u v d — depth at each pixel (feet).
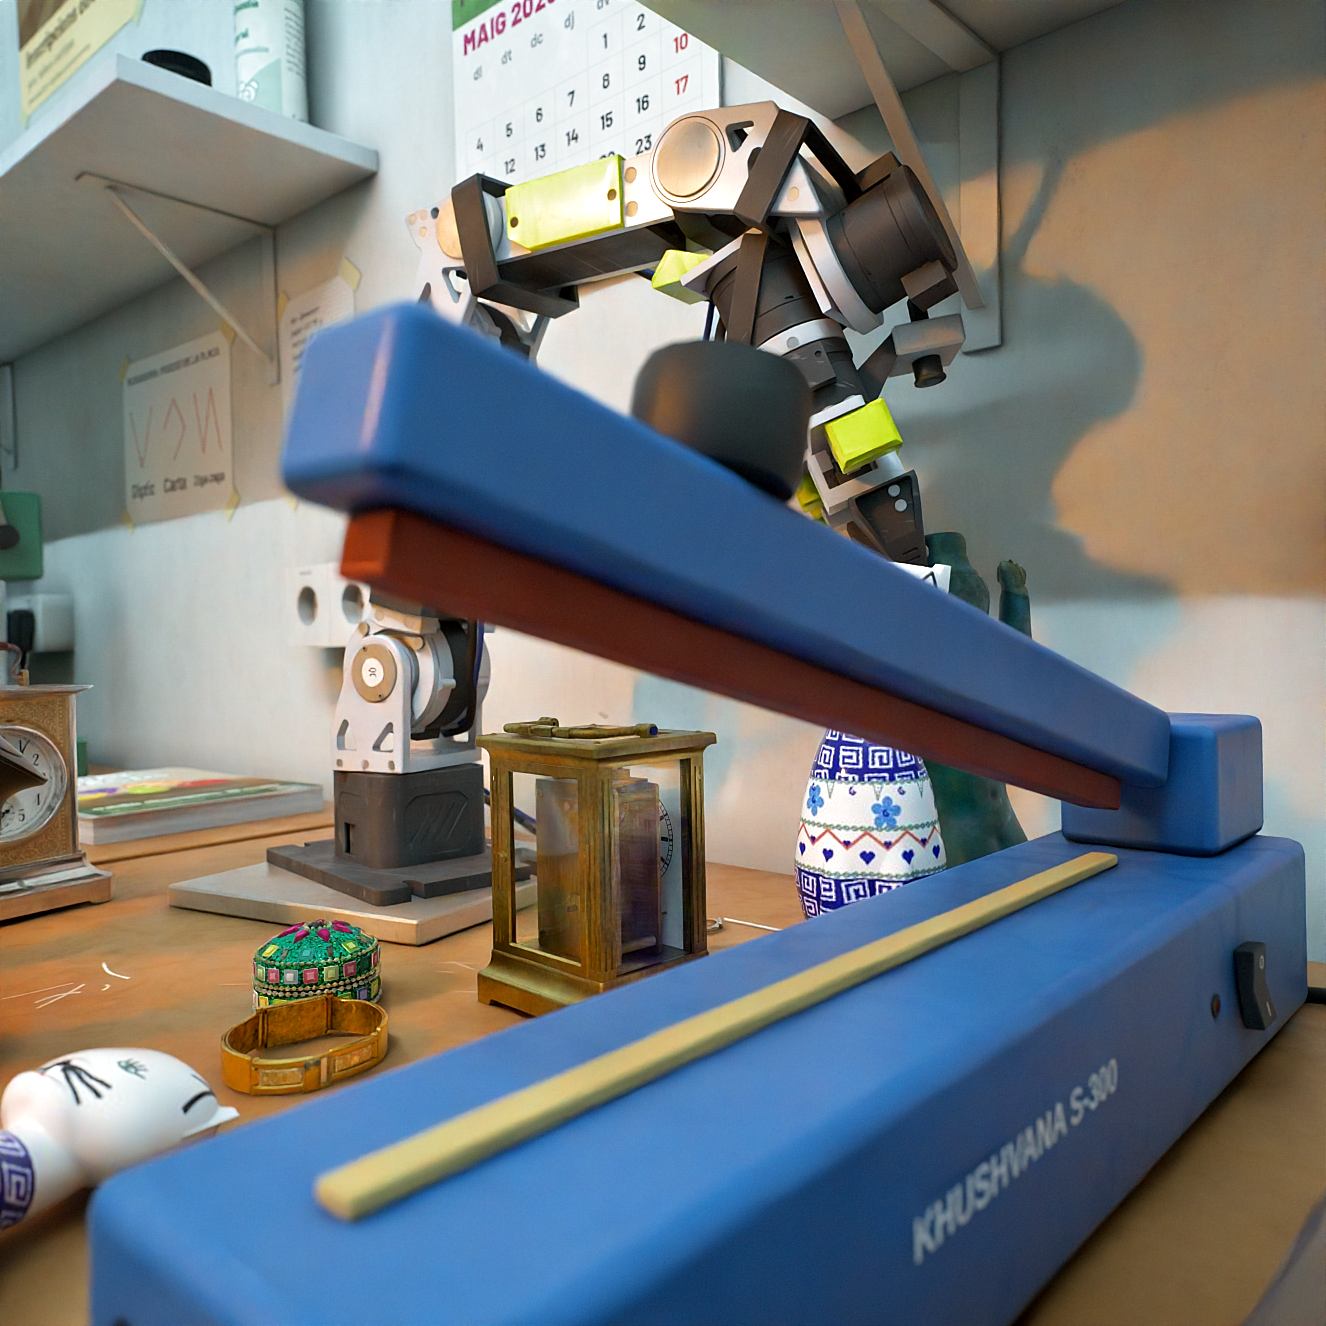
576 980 1.470
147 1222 0.559
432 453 0.535
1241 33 1.826
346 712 2.267
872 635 0.839
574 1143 0.622
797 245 1.801
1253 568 1.830
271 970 1.540
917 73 2.164
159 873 2.576
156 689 4.692
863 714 0.885
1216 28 1.851
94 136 3.225
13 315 4.930
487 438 0.561
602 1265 0.506
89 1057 1.078
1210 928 1.157
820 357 1.786
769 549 0.741
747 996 0.827
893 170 1.772
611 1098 0.681
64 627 5.250
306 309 3.794
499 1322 0.465
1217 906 1.181
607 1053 0.754
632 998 0.867
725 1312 0.552
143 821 3.067
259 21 3.513
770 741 2.508
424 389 0.532
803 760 2.448
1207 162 1.863
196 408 4.364
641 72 2.690
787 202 1.764
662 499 0.660
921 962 0.947
